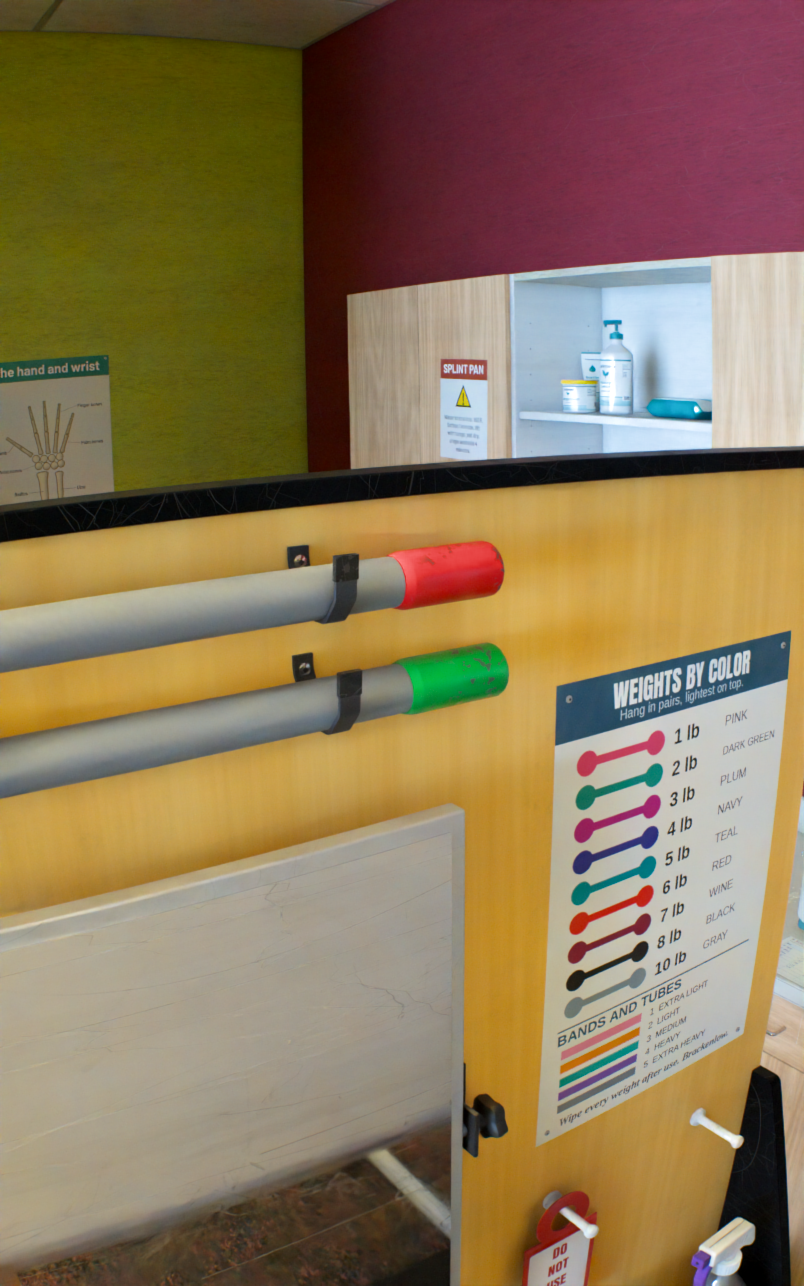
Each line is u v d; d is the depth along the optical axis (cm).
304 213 383.5
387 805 69.8
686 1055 96.6
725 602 84.8
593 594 76.2
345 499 62.0
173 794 61.0
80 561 55.0
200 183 359.1
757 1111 104.8
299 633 63.5
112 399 360.7
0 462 342.7
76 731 52.7
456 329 265.5
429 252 322.7
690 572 81.7
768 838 95.6
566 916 81.8
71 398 352.0
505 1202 86.7
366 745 67.9
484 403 261.1
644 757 82.9
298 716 58.9
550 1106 86.5
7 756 50.2
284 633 62.9
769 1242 104.4
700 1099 100.5
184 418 377.6
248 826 64.2
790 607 90.2
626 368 238.4
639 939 87.8
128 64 331.6
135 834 60.1
